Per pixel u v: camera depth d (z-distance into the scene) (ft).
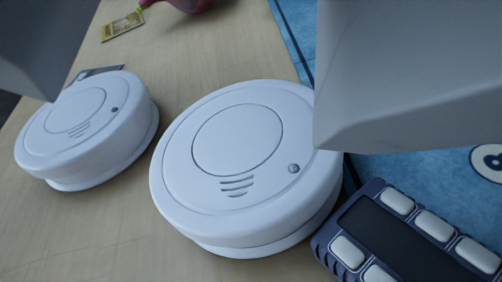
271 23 1.029
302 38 0.897
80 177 0.697
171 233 0.568
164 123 0.805
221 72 0.901
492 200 0.450
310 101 0.548
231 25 1.098
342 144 0.168
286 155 0.471
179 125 0.612
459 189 0.474
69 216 0.666
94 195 0.690
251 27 1.046
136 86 0.764
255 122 0.534
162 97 0.893
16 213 0.718
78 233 0.626
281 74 0.816
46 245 0.626
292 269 0.467
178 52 1.063
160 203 0.491
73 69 1.210
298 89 0.581
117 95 0.745
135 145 0.737
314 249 0.434
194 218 0.450
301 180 0.441
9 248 0.648
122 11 1.549
